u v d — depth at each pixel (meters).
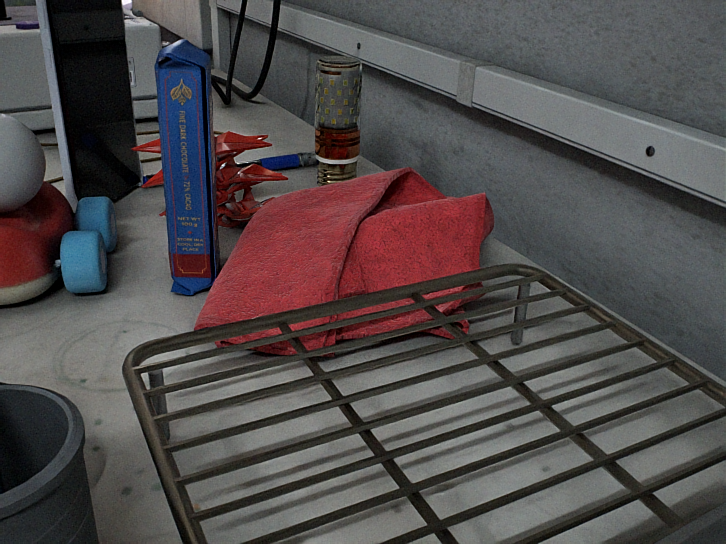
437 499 0.232
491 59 0.426
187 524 0.173
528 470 0.246
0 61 0.537
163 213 0.422
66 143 0.394
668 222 0.334
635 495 0.187
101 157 0.427
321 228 0.336
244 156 0.543
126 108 0.446
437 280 0.293
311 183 0.494
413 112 0.514
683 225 0.327
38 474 0.149
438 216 0.335
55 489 0.153
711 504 0.233
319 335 0.298
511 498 0.185
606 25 0.344
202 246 0.337
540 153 0.404
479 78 0.414
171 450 0.198
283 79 0.718
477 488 0.237
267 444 0.253
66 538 0.161
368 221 0.337
